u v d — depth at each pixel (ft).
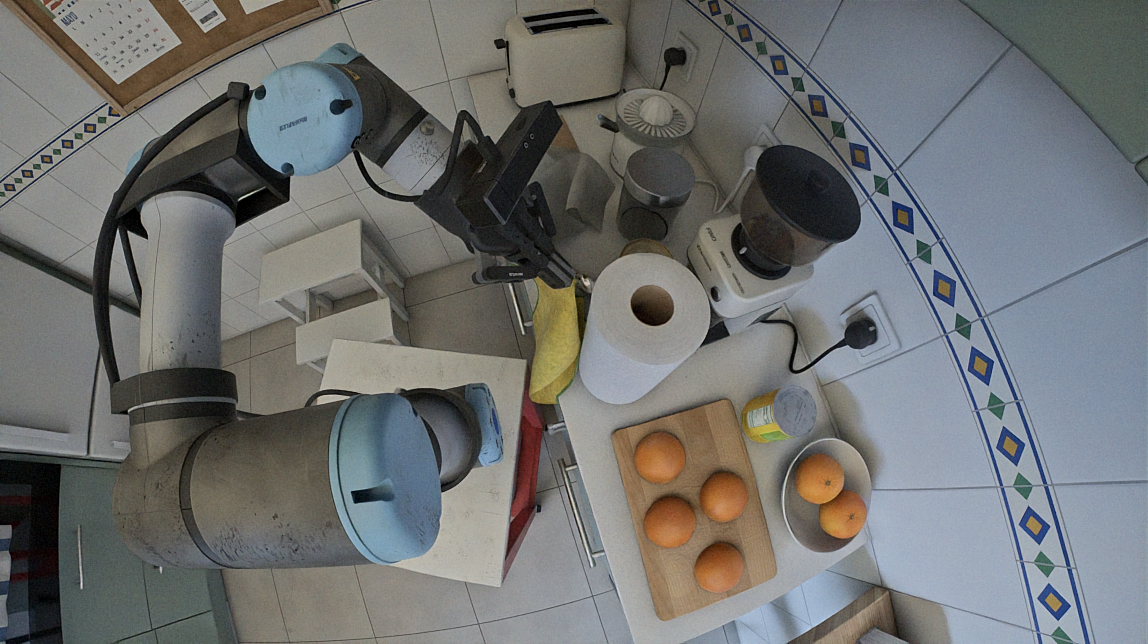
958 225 0.881
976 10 0.164
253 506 0.355
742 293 1.384
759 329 1.992
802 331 1.945
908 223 1.092
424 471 0.522
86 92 1.340
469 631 3.751
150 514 0.335
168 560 0.354
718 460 1.691
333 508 0.364
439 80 2.748
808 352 1.930
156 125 1.871
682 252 2.159
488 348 5.039
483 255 1.059
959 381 0.994
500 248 1.081
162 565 0.366
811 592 2.147
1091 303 0.500
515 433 1.751
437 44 2.427
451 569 1.519
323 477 0.371
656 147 1.836
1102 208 0.430
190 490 0.352
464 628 3.763
